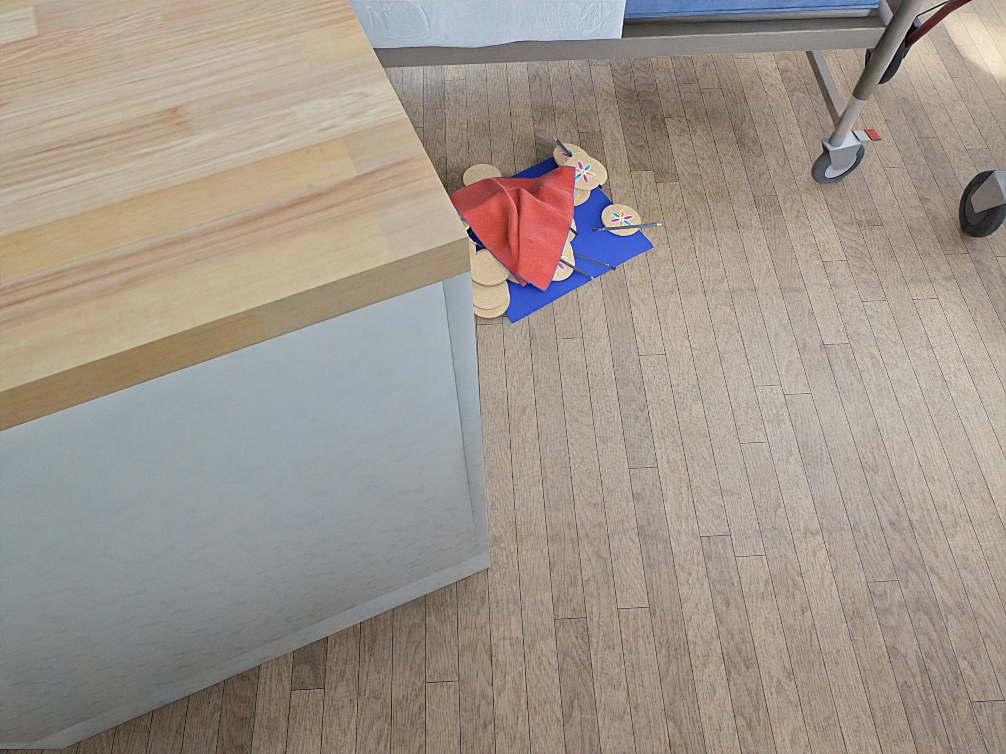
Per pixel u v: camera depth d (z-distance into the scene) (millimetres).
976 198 1576
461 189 1661
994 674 1191
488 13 1263
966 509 1327
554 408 1432
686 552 1292
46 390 424
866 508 1329
